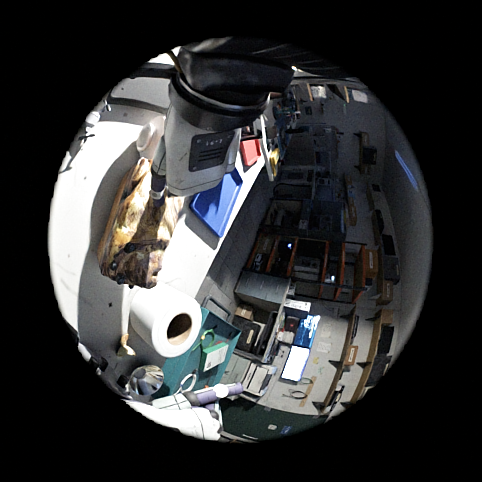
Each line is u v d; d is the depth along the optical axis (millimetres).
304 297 2563
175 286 437
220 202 583
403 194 1944
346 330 1954
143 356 324
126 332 289
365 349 1607
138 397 262
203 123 76
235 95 61
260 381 1538
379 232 2365
